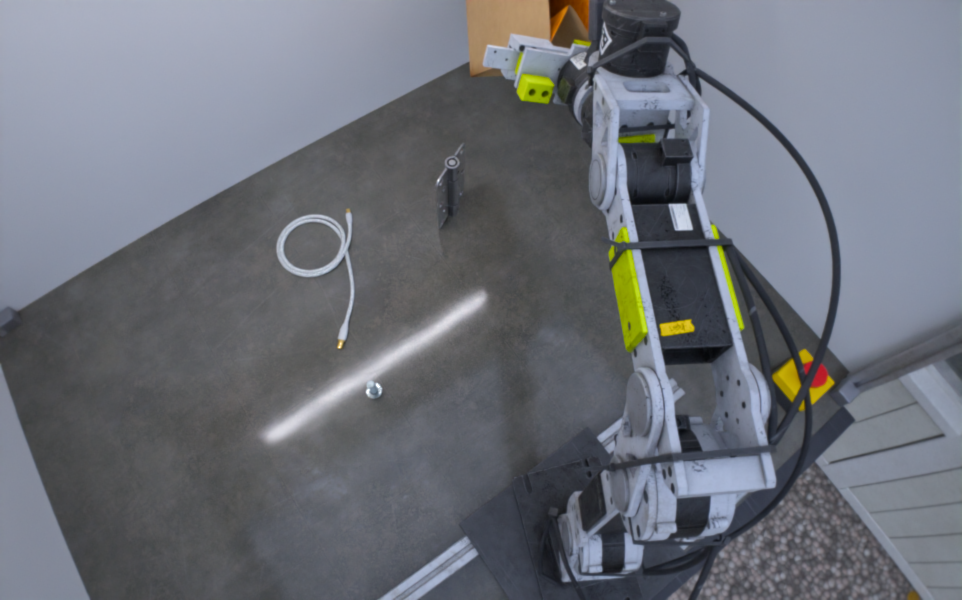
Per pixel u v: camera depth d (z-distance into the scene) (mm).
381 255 940
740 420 358
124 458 803
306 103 943
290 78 880
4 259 794
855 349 836
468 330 891
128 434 817
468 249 947
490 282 924
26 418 821
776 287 923
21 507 702
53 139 702
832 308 361
